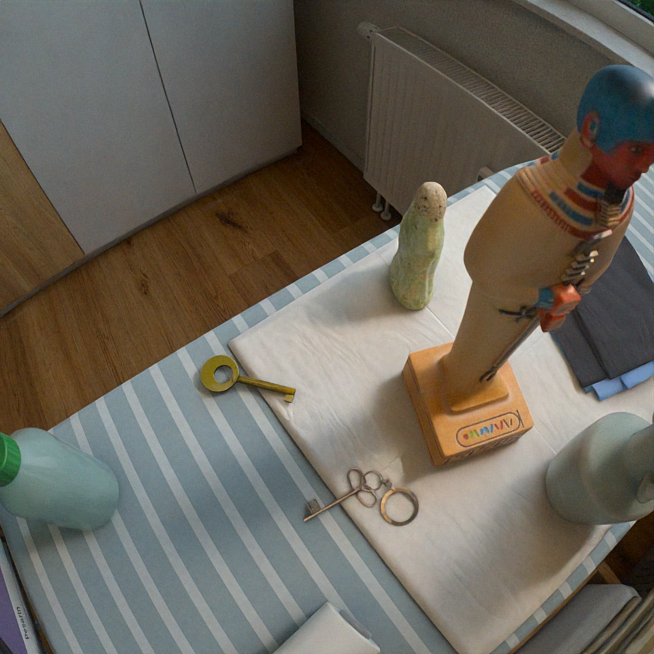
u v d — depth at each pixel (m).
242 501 0.343
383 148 1.319
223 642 0.291
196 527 0.333
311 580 0.315
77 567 0.313
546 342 0.404
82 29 0.892
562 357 0.396
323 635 0.256
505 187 0.175
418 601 0.303
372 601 0.307
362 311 0.420
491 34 0.874
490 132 0.922
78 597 0.301
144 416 0.376
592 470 0.266
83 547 0.321
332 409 0.377
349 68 1.424
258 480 0.351
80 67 0.970
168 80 1.168
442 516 0.334
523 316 0.223
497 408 0.337
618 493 0.253
